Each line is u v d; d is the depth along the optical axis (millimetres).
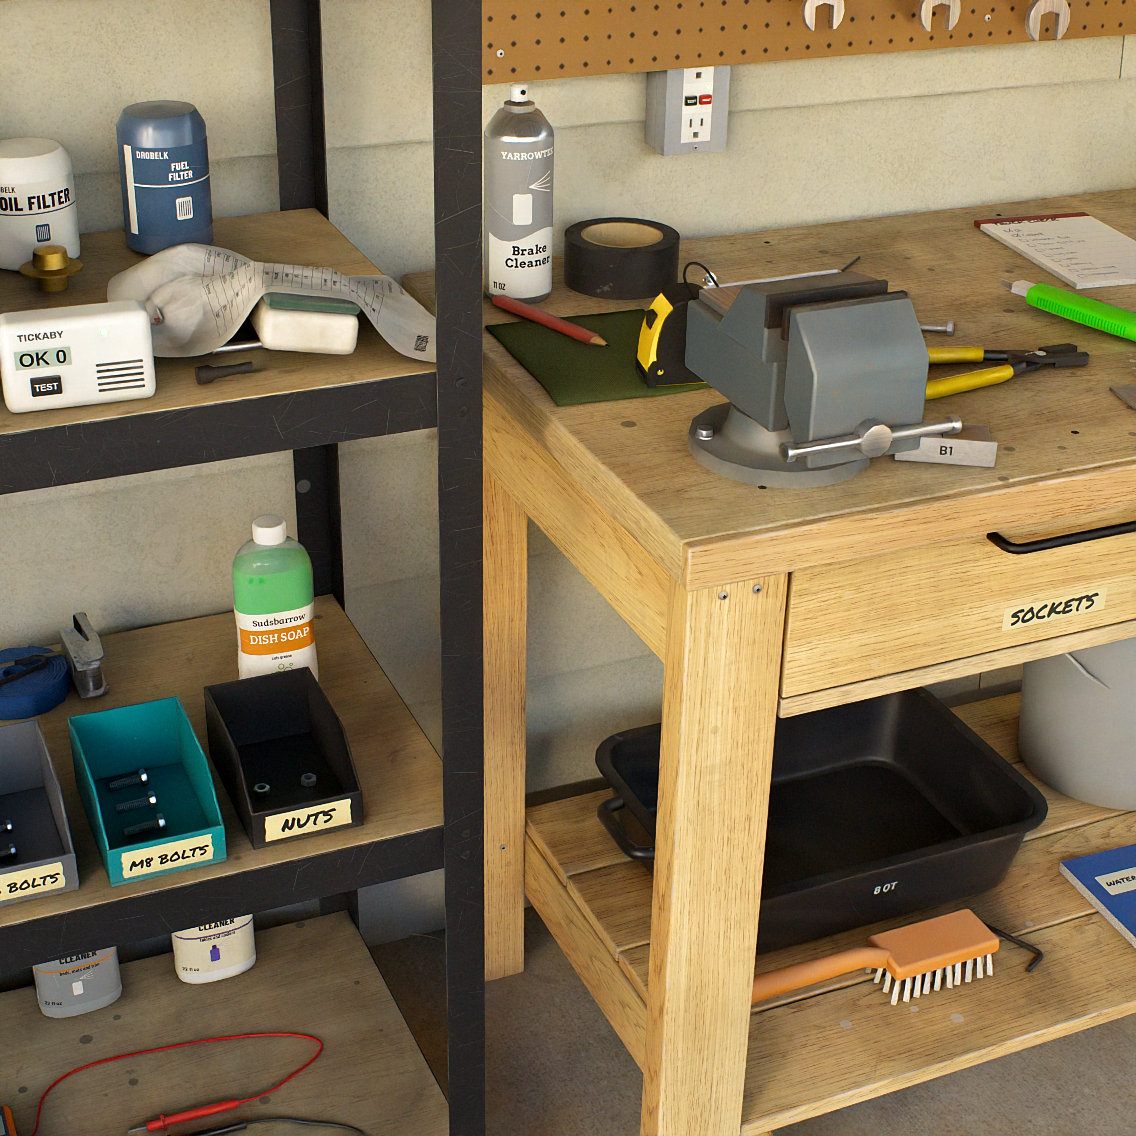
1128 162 2239
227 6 1739
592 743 2305
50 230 1621
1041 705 2246
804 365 1357
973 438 1539
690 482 1461
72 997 2028
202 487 1949
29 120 1706
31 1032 2018
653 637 1590
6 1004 2057
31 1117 1905
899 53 2044
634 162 1979
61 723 1779
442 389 1451
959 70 2082
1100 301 1853
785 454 1355
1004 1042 1876
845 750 2302
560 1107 2101
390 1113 1923
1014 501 1470
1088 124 2195
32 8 1670
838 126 2061
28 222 1609
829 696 1556
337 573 1988
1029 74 2121
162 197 1645
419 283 1861
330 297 1445
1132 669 2132
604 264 1814
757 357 1423
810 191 2078
